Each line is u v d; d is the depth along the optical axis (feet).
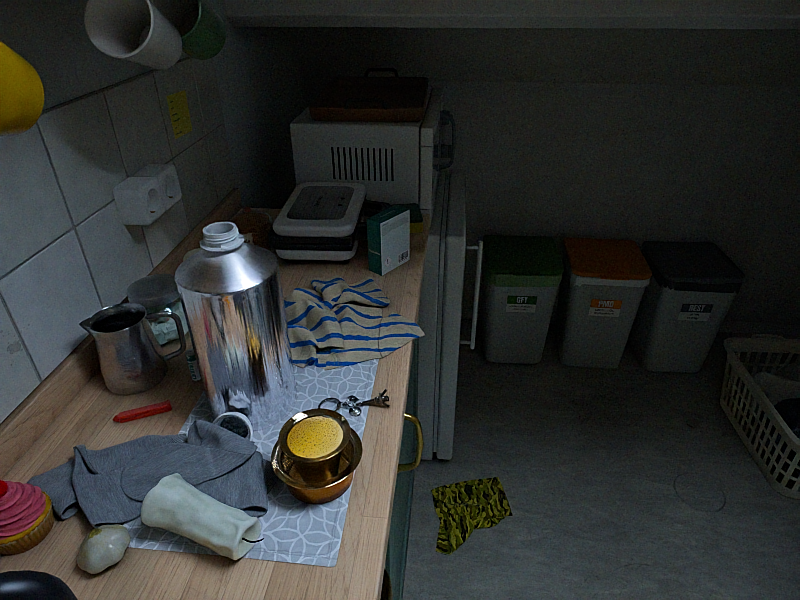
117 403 2.473
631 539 5.130
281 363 2.250
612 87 6.349
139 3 2.170
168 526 1.823
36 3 2.255
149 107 3.049
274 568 1.804
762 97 6.250
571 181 6.985
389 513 2.015
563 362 7.291
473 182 7.119
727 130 6.476
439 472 5.805
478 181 7.105
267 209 4.353
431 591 4.721
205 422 2.166
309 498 1.979
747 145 6.543
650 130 6.561
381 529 1.924
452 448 5.693
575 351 7.122
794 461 5.224
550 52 5.582
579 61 5.766
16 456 2.179
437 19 3.934
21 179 2.173
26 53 2.216
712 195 6.903
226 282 1.962
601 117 6.537
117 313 2.552
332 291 3.081
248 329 2.055
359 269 3.515
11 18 2.134
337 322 2.845
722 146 6.577
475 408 6.620
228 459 2.075
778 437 5.534
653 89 6.318
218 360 2.107
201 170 3.709
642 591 4.711
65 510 1.988
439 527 5.238
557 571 4.868
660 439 6.182
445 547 5.053
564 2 3.799
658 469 5.823
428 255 4.493
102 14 2.125
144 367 2.488
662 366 7.108
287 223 3.430
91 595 1.731
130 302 2.724
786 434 5.183
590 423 6.398
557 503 5.470
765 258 7.281
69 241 2.462
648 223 7.182
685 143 6.601
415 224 3.932
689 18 3.762
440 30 5.213
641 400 6.723
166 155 3.252
